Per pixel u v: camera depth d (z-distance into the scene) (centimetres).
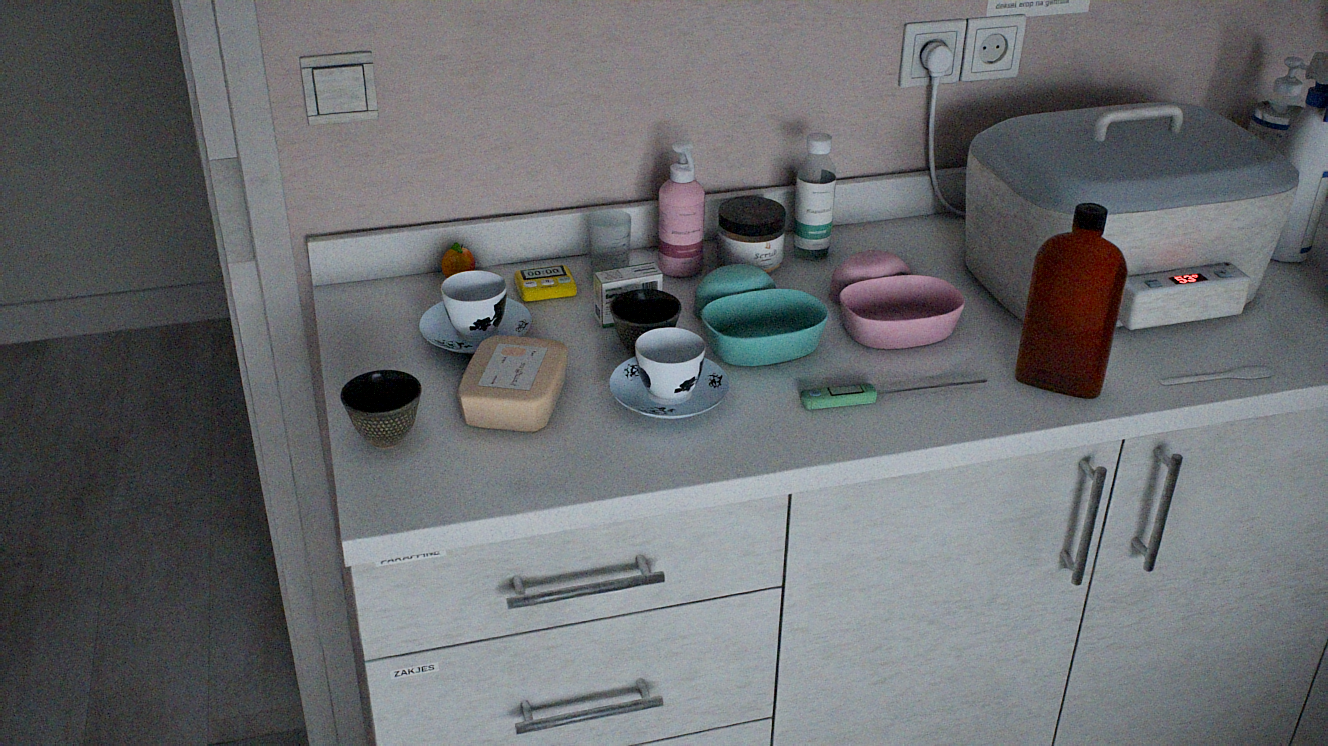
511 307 158.7
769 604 147.6
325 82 154.5
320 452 180.0
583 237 171.9
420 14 154.7
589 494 130.9
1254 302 164.5
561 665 144.0
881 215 182.3
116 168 308.7
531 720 142.7
